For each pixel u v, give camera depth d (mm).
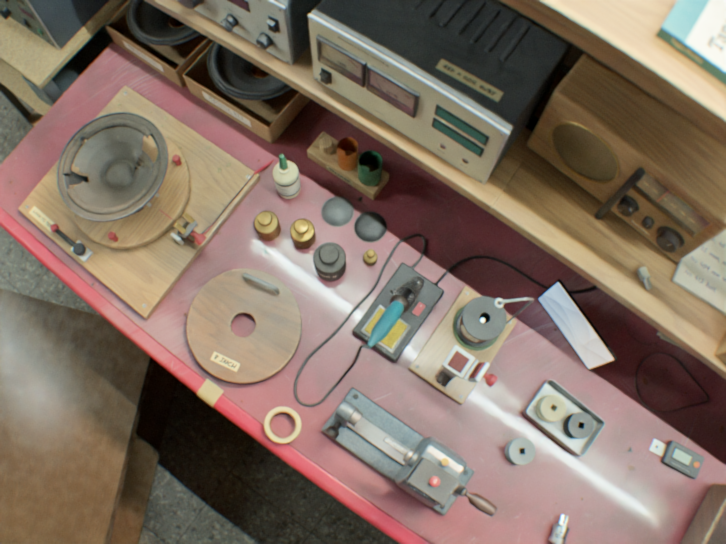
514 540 985
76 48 1245
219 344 1057
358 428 1019
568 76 730
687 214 729
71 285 1108
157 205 1104
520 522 994
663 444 1027
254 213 1149
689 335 794
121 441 1406
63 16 1180
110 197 1035
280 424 1041
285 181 1086
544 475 1017
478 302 1014
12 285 1968
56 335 1477
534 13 547
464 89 727
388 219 1147
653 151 701
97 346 1471
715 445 1027
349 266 1121
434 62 737
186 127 1181
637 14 539
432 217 1149
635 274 819
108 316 1092
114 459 1393
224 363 1048
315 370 1068
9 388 1436
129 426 1417
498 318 1006
